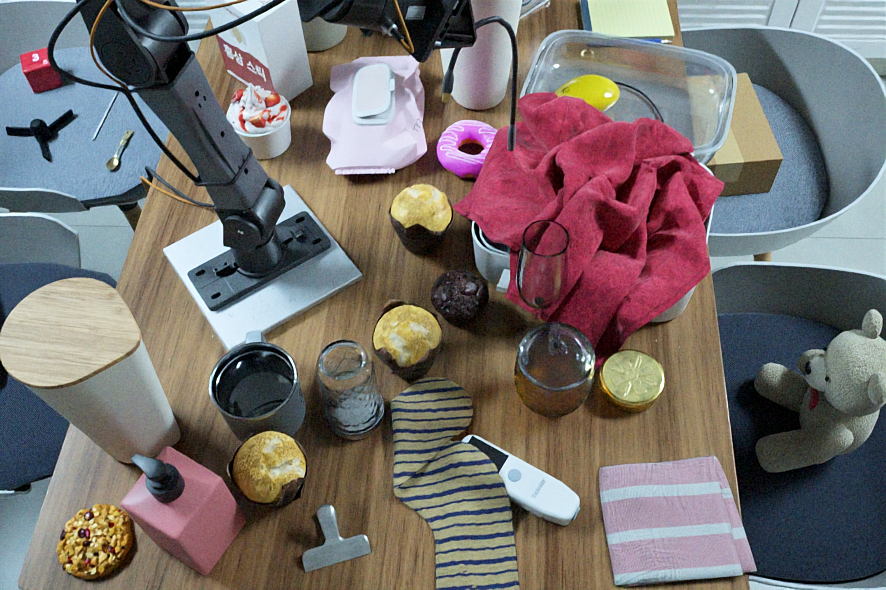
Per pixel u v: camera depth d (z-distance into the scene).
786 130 1.675
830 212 1.542
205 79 0.970
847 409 1.146
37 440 1.349
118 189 1.640
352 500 1.028
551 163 1.159
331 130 1.314
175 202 1.297
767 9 2.250
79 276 1.527
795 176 1.608
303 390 1.113
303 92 1.422
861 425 1.194
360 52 1.474
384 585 0.971
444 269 1.214
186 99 0.943
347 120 1.310
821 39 1.646
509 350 1.137
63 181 1.654
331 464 1.055
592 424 1.075
